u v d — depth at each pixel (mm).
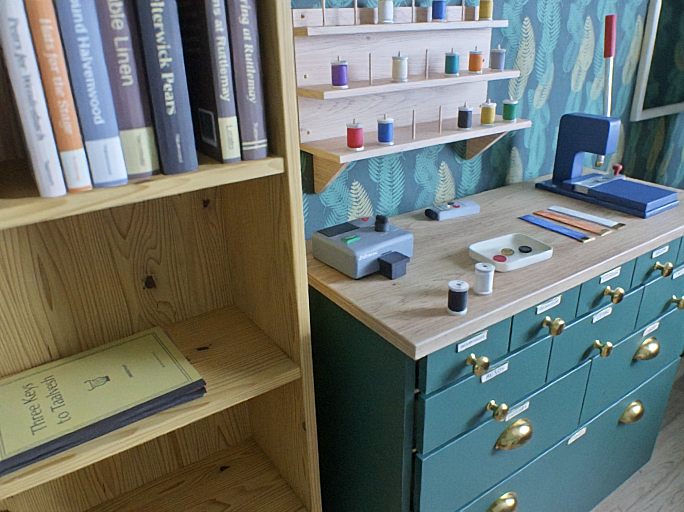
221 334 972
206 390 819
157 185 644
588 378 1131
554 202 1282
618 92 1607
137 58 605
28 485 676
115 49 588
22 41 531
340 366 981
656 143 1842
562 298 951
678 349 1393
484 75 1124
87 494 1032
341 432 1052
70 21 546
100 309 926
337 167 1008
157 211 926
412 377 814
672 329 1318
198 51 677
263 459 1154
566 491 1279
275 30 663
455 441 910
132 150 635
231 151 699
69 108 574
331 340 984
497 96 1315
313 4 967
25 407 768
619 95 1615
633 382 1286
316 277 950
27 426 731
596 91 1541
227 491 1077
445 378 830
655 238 1068
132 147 634
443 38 1147
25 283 842
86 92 577
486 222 1172
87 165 626
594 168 1669
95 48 568
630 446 1435
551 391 1050
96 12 570
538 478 1158
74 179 601
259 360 895
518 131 1403
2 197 599
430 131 1104
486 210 1243
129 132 626
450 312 818
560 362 1030
